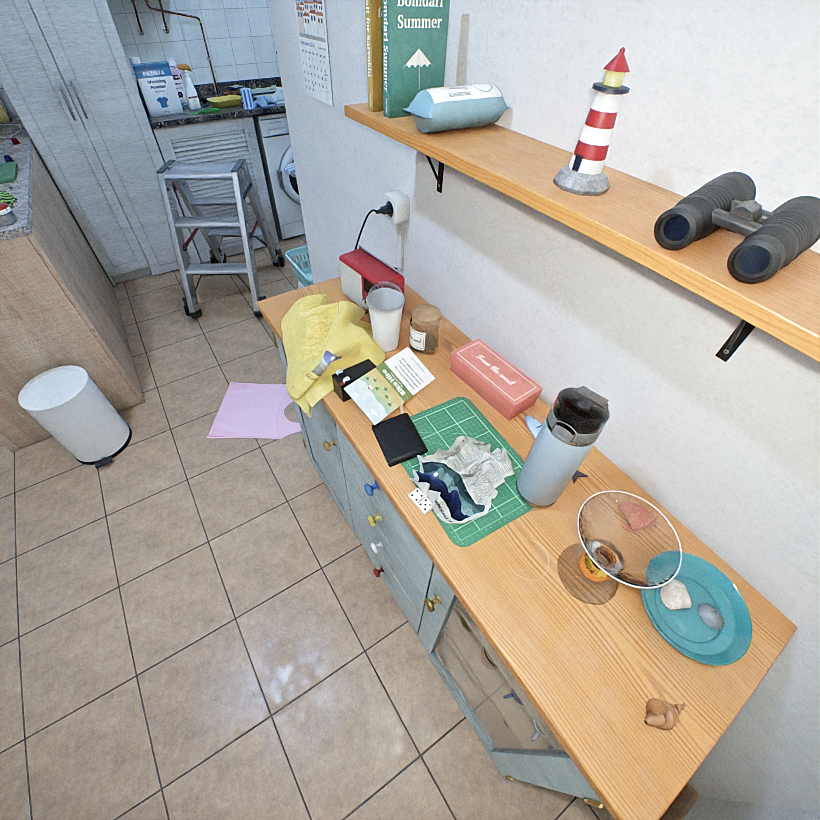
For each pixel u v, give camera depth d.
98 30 1.843
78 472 1.697
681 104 0.479
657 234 0.405
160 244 2.636
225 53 2.606
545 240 0.741
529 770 0.784
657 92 0.494
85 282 1.833
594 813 1.044
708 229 0.395
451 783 1.082
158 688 1.201
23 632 1.280
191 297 2.334
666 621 0.597
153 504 1.613
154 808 1.017
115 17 2.210
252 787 1.059
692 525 0.718
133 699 1.178
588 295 0.712
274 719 1.165
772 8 0.376
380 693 1.221
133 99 2.083
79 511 1.578
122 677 1.215
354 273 1.035
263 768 1.088
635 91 0.515
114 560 1.456
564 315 0.776
